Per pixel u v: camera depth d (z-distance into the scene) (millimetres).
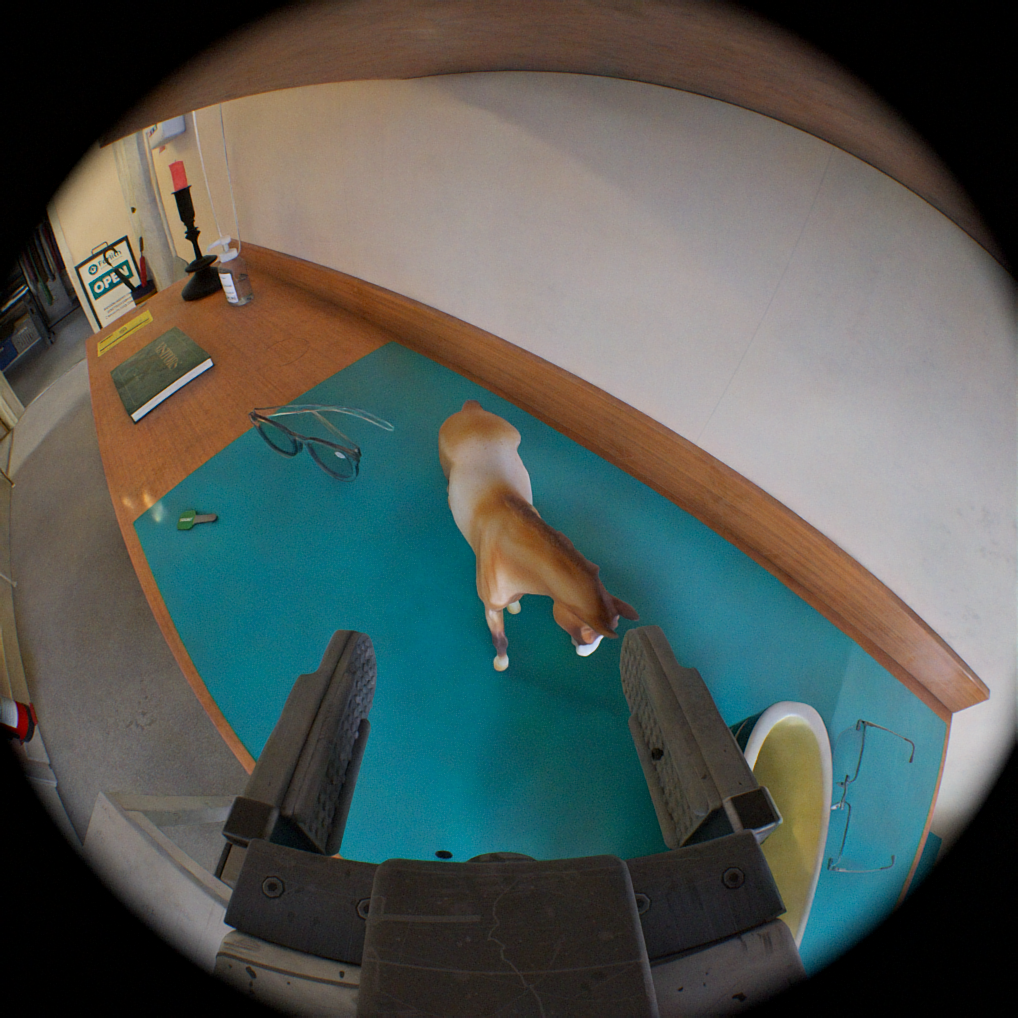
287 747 77
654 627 126
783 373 252
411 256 419
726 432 320
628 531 355
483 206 317
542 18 69
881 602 273
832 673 281
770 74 64
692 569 337
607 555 339
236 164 486
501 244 338
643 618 306
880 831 181
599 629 148
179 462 356
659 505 376
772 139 145
